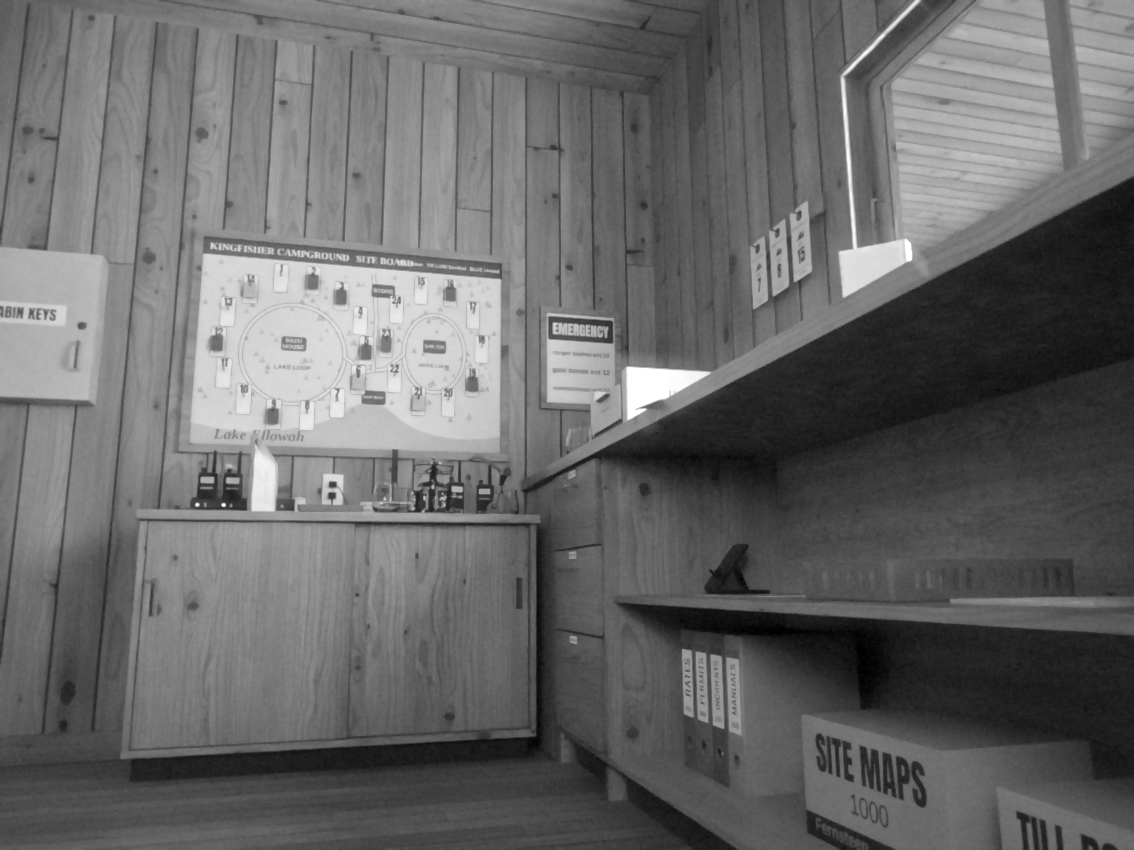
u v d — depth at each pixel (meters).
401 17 3.114
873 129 2.145
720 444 2.132
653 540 2.272
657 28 3.188
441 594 2.663
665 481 2.311
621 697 2.173
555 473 2.672
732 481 2.364
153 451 2.863
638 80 3.517
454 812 2.026
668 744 2.184
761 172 2.596
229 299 3.004
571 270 3.387
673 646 2.234
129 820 1.980
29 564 2.707
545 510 2.897
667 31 3.205
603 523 2.252
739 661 1.771
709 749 1.894
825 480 2.162
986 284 0.991
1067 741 1.231
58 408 2.809
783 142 2.470
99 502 2.792
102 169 2.982
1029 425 1.525
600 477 2.288
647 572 2.252
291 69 3.230
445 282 3.225
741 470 2.378
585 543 2.345
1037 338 1.215
